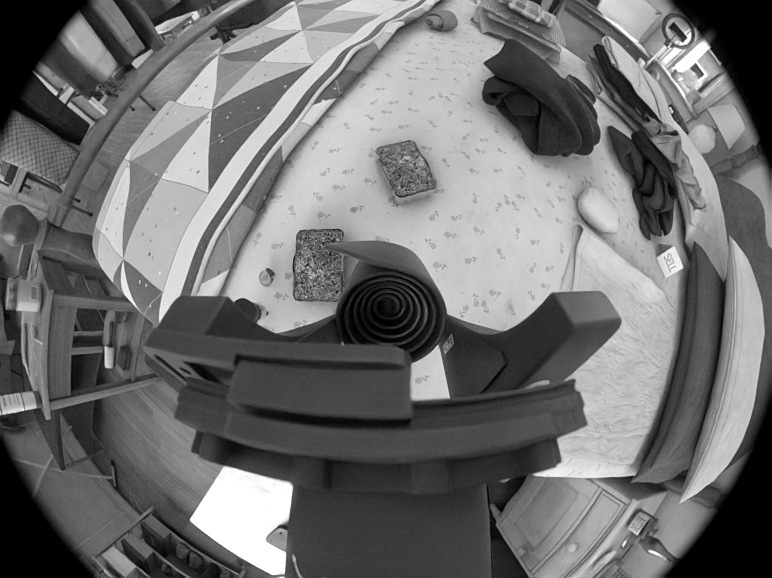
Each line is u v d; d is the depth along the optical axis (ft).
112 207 0.824
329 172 0.971
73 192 0.624
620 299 0.924
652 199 0.862
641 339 0.902
